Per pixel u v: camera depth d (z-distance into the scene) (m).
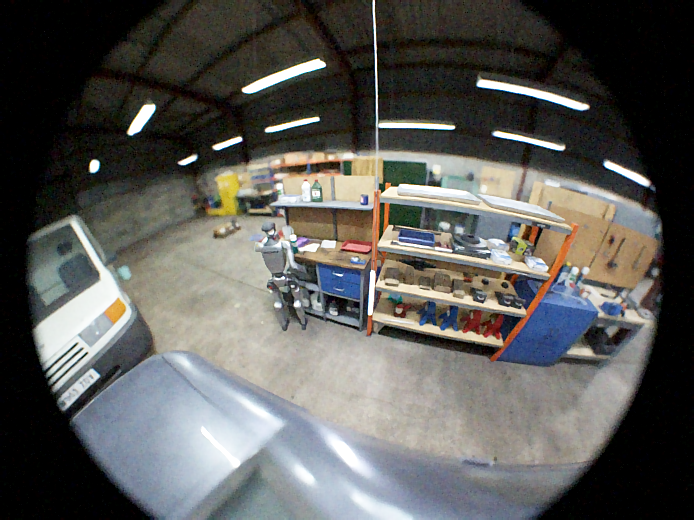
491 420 1.044
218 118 5.714
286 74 2.002
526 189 3.394
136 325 1.266
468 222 4.491
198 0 0.973
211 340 1.897
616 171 1.902
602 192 2.309
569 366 1.185
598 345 1.041
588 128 1.958
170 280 3.037
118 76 1.606
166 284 2.913
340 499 0.196
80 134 2.546
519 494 0.189
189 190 7.909
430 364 1.624
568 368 1.172
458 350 1.713
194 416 0.386
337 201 1.792
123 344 1.071
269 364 1.691
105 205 4.283
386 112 4.031
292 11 1.769
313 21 1.817
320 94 4.293
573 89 1.691
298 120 3.566
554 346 1.148
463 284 1.483
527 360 1.349
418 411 1.248
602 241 0.880
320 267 1.776
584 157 2.311
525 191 3.428
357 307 2.097
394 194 1.239
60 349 0.537
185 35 1.652
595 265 0.979
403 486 0.210
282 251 1.564
